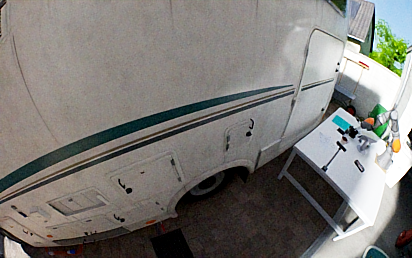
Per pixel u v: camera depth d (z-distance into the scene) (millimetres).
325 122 1717
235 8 460
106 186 662
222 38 526
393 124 721
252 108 883
